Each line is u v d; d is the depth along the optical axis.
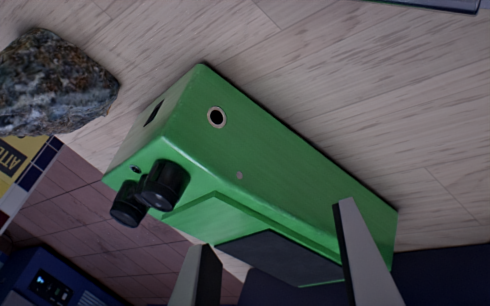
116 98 0.245
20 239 3.922
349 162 0.222
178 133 0.187
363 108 0.196
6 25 0.253
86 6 0.219
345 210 0.112
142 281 3.467
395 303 0.088
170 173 0.188
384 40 0.170
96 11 0.219
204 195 0.201
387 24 0.166
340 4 0.167
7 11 0.245
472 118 0.179
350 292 0.096
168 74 0.229
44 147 2.045
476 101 0.173
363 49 0.177
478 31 0.155
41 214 3.321
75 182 2.738
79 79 0.233
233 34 0.196
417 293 0.231
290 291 0.294
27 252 3.753
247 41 0.196
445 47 0.163
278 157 0.207
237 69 0.209
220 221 0.210
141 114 0.250
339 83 0.192
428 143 0.196
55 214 3.215
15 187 1.910
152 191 0.183
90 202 2.851
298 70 0.196
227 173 0.190
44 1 0.228
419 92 0.180
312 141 0.222
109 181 0.226
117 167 0.216
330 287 0.273
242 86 0.215
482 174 0.196
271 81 0.206
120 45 0.228
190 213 0.212
